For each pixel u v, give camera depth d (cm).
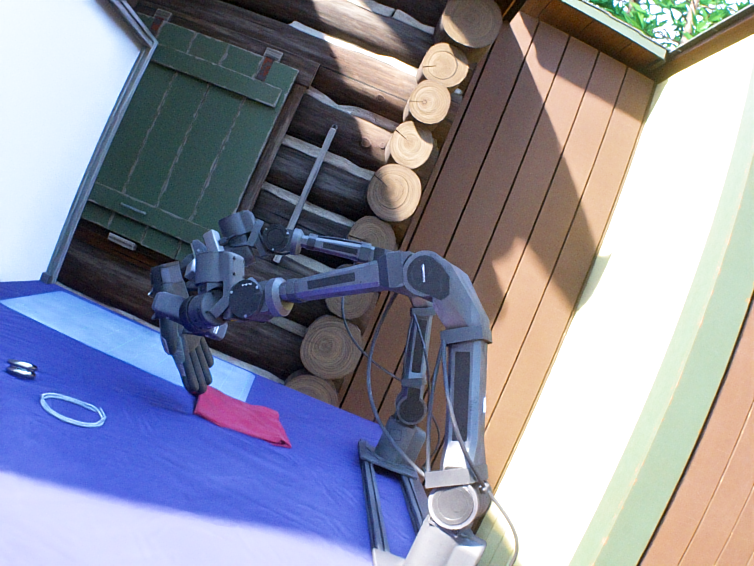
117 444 92.5
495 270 249.7
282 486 106.6
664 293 187.9
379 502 112.2
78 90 154.2
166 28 222.5
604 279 237.4
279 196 238.1
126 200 222.9
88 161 180.6
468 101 250.2
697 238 179.1
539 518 207.6
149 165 224.6
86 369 120.6
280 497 101.2
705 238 174.3
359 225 219.1
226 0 235.5
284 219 235.7
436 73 219.9
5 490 63.4
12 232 151.1
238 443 119.1
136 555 64.7
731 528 164.1
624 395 188.1
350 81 231.7
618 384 194.8
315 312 234.1
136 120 223.5
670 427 159.4
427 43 236.2
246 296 96.4
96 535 64.6
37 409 90.1
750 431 162.9
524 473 236.2
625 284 217.7
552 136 248.6
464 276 87.7
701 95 205.4
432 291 84.0
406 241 247.3
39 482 69.4
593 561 160.6
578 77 248.2
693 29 1071.4
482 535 248.0
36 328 130.8
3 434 76.2
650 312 192.3
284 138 237.3
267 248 143.8
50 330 134.7
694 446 162.9
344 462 136.5
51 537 59.5
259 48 227.9
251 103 225.6
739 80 179.2
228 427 125.5
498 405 252.1
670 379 163.2
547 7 247.3
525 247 251.0
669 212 203.4
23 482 67.3
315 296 94.5
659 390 166.5
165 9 225.2
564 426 220.4
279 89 224.2
